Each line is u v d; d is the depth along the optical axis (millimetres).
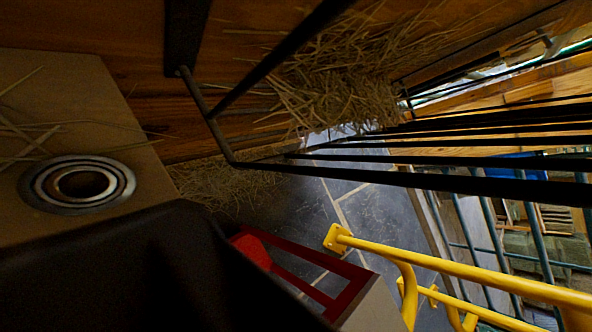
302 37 72
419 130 278
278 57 85
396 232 1938
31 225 113
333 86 296
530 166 86
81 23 118
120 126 142
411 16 213
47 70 127
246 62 212
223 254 56
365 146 213
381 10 187
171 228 51
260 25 162
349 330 312
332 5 59
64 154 124
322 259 498
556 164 81
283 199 1216
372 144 206
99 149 135
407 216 2126
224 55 189
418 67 423
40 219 115
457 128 246
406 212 2128
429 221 2227
